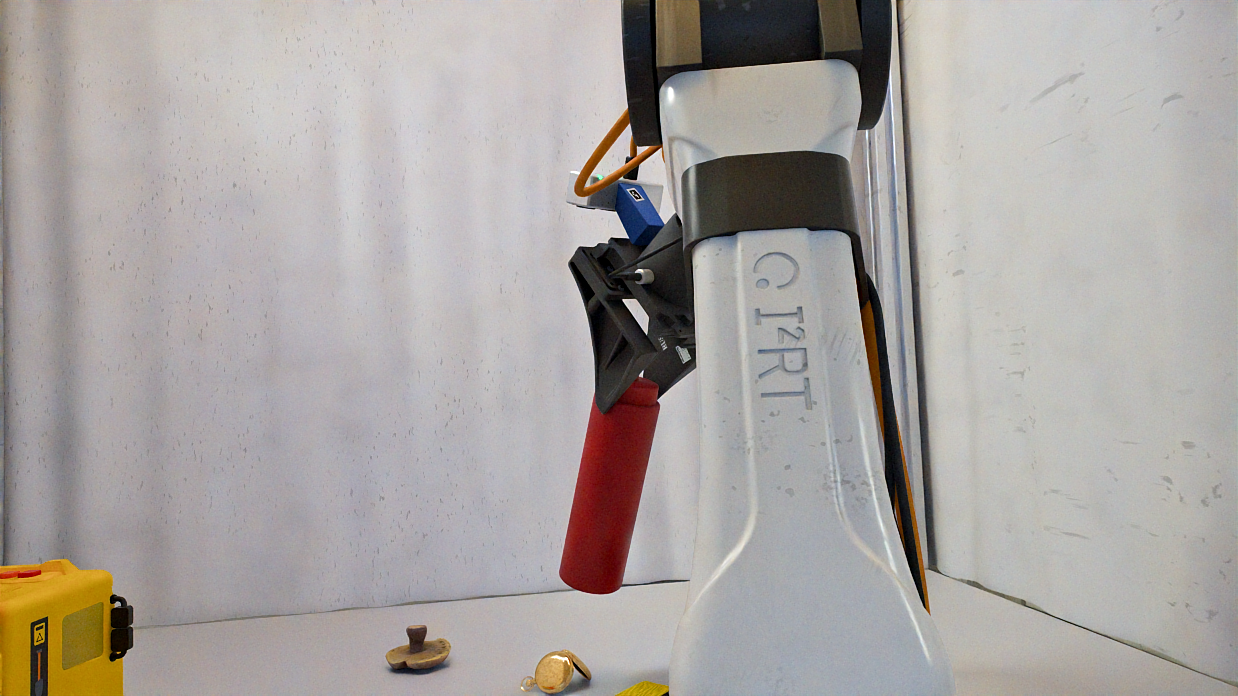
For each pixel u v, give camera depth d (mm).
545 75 1078
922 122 1069
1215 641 671
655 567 1070
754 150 256
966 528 1016
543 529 1042
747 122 262
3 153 960
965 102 983
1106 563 785
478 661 775
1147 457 738
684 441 1077
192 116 998
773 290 234
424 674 746
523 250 1057
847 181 252
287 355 997
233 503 984
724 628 195
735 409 221
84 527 949
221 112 1006
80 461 952
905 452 1091
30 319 958
